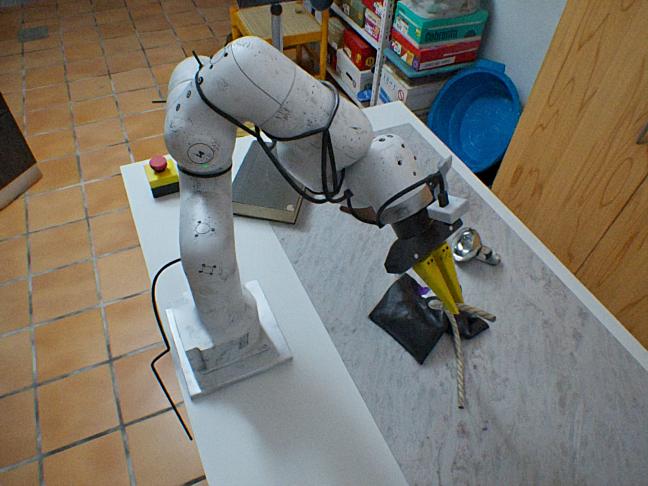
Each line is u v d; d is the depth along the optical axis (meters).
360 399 0.800
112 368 1.654
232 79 0.449
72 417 1.531
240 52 0.447
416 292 0.925
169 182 1.087
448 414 0.786
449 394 0.809
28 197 2.204
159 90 2.860
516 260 1.018
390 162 0.576
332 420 0.774
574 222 1.279
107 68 3.015
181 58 3.130
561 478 0.723
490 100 2.181
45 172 2.324
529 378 0.835
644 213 1.077
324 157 0.509
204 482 1.420
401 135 1.305
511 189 1.474
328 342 0.870
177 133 0.484
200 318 0.769
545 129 1.279
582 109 1.151
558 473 0.727
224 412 0.775
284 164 0.580
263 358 0.824
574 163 1.222
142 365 1.666
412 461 0.733
